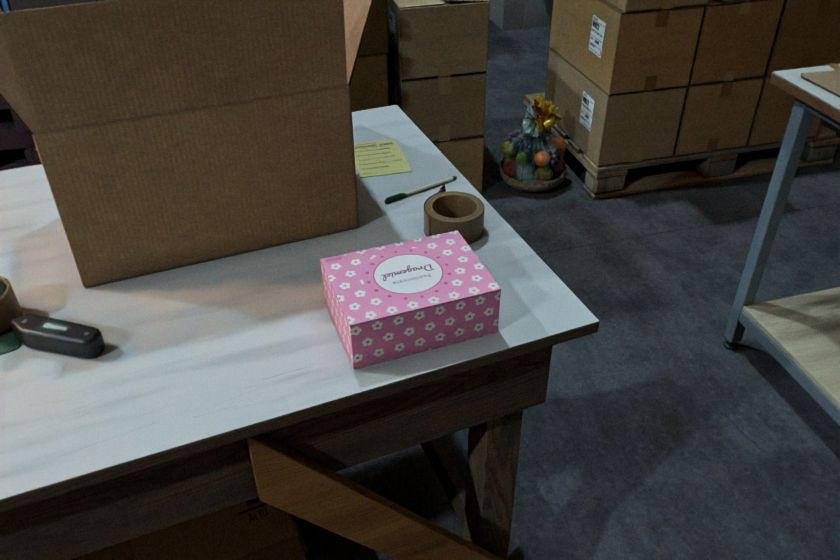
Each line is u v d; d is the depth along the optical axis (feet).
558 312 3.649
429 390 3.571
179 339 3.478
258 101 3.625
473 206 4.230
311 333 3.515
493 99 12.877
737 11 9.096
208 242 3.930
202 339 3.478
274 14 3.403
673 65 9.254
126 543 5.194
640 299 8.297
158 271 3.907
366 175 4.777
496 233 4.230
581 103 10.029
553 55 10.668
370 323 3.199
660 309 8.153
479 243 4.145
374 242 4.150
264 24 3.411
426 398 3.594
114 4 3.112
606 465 6.402
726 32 9.220
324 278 3.563
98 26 3.138
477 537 4.666
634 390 7.139
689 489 6.200
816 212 9.835
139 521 3.271
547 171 9.943
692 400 7.034
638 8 8.679
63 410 3.110
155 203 3.698
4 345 3.431
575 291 8.413
